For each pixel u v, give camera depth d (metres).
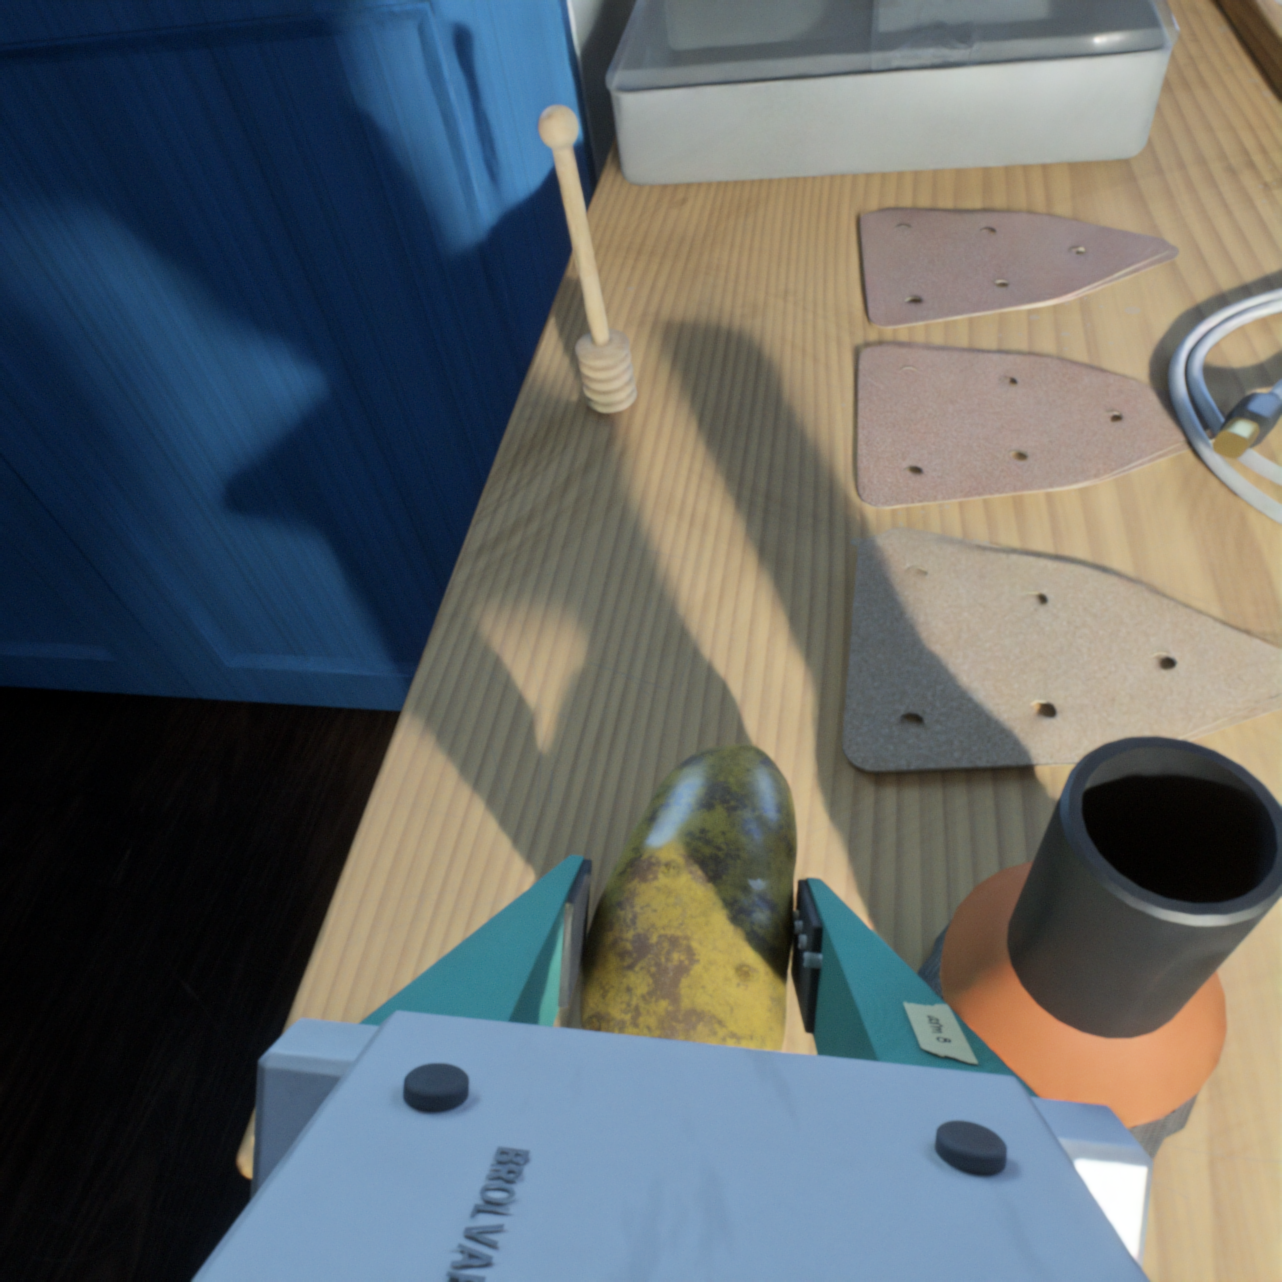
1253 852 0.149
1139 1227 0.109
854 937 0.187
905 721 0.272
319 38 0.575
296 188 0.654
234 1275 0.066
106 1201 0.932
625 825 0.265
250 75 0.599
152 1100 0.986
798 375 0.377
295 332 0.749
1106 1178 0.109
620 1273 0.069
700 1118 0.090
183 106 0.622
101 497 0.932
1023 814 0.251
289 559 0.973
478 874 0.262
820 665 0.289
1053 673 0.274
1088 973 0.159
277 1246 0.070
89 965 1.091
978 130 0.440
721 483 0.345
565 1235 0.073
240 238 0.692
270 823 1.176
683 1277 0.069
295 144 0.630
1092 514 0.312
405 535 0.915
